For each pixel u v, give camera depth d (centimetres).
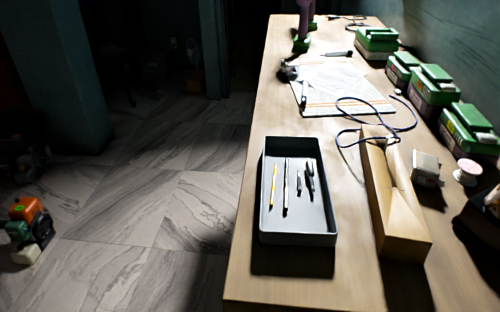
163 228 163.5
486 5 65.7
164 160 211.8
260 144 59.4
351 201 46.7
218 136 234.9
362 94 75.5
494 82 62.6
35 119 195.7
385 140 52.8
